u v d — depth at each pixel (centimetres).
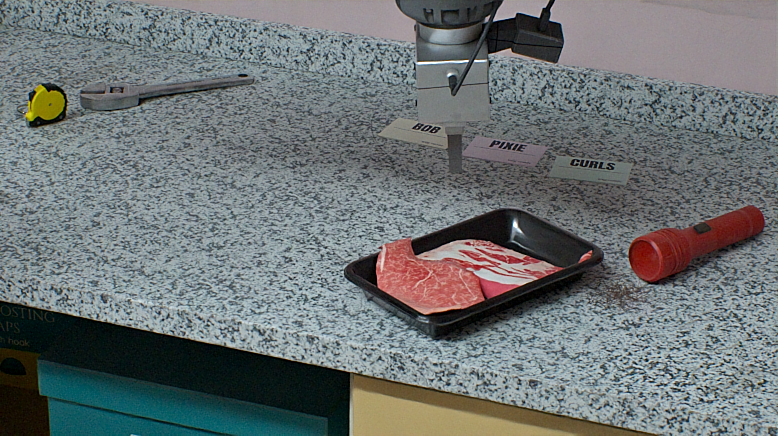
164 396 196.3
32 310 234.2
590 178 205.7
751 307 180.9
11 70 231.5
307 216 197.0
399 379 174.0
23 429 231.1
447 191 202.7
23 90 226.0
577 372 170.0
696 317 179.1
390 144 213.3
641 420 166.7
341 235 193.3
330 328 176.5
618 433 170.5
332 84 228.6
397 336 175.3
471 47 168.1
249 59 234.2
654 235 183.7
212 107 222.0
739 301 181.9
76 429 202.7
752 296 182.8
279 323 177.2
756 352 173.4
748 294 183.2
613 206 200.0
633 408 166.5
